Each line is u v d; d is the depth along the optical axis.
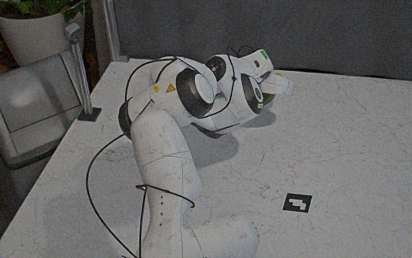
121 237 2.237
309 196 2.294
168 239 1.652
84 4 3.128
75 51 2.527
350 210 2.237
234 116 2.158
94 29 3.541
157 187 1.681
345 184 2.318
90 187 2.406
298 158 2.423
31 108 2.862
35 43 3.352
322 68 2.750
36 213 2.340
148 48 2.899
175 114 1.781
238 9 2.691
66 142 2.580
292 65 2.777
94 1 3.475
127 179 2.419
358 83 2.682
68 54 2.932
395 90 2.635
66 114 2.896
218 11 2.729
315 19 2.646
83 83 2.589
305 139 2.487
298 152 2.444
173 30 2.825
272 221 2.233
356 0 2.553
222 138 2.526
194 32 2.798
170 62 1.870
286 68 2.907
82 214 2.320
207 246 1.660
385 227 2.175
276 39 2.726
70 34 2.469
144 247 1.664
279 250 2.148
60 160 2.514
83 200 2.365
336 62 2.712
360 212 2.227
